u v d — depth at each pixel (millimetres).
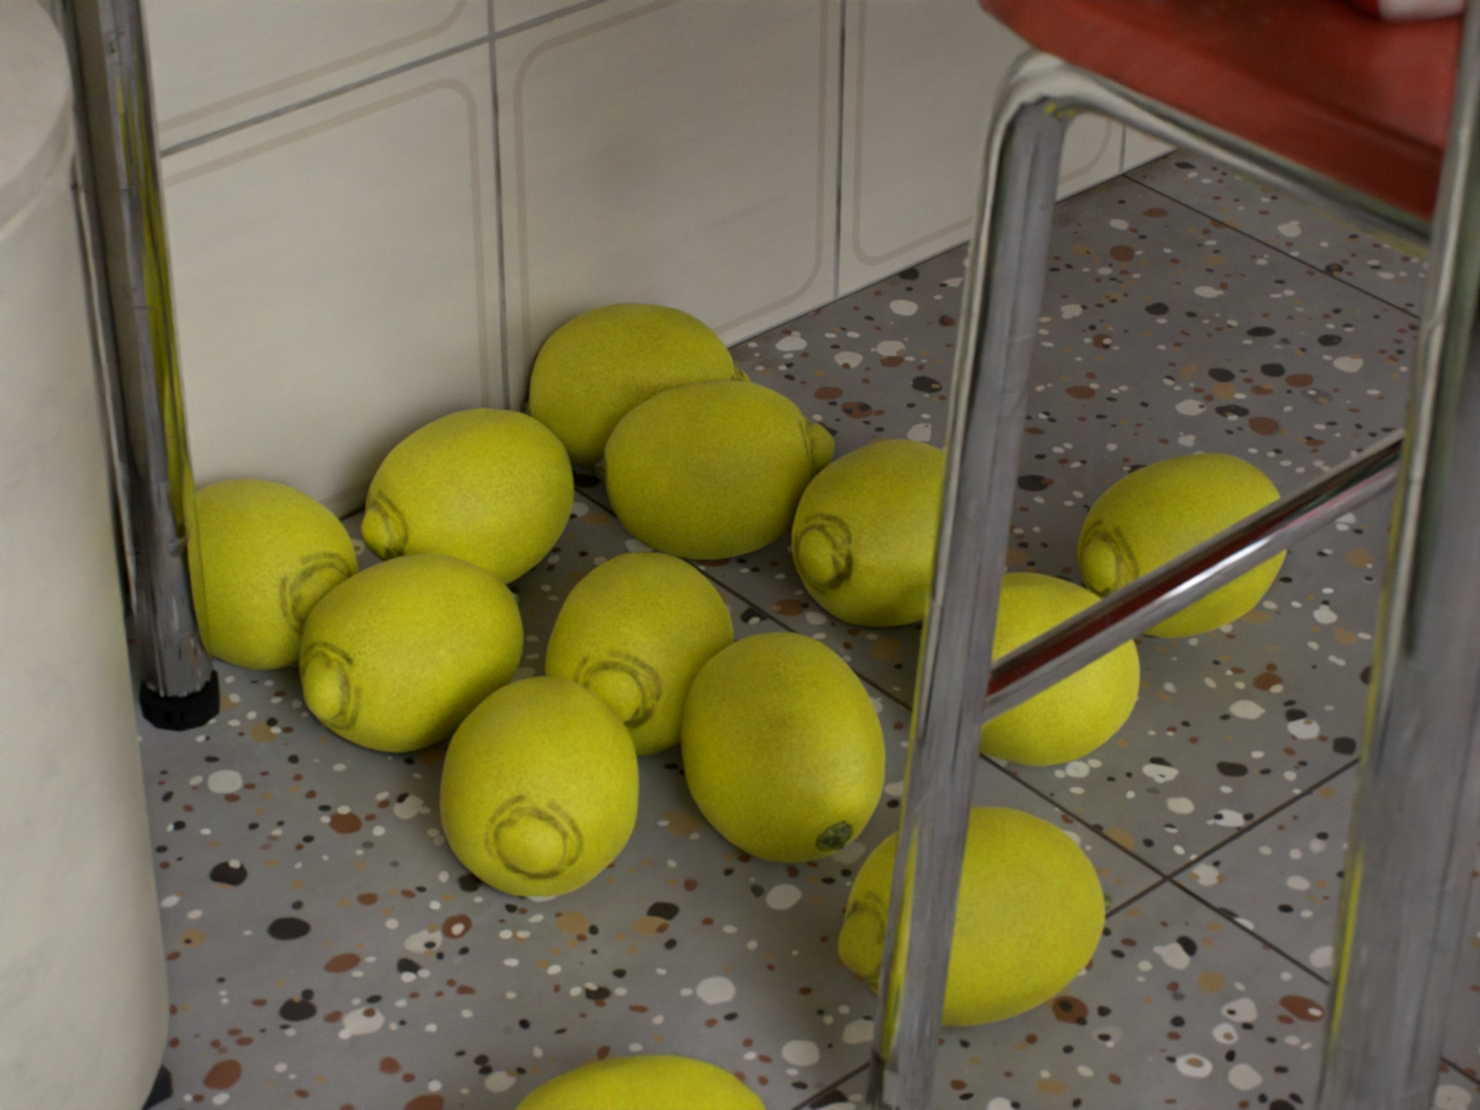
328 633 1240
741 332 1536
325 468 1394
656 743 1246
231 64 1266
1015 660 977
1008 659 978
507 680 1269
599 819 1170
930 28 1532
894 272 1593
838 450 1461
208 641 1281
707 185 1477
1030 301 878
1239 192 1665
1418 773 747
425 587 1250
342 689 1235
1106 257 1608
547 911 1199
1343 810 1249
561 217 1423
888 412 1488
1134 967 1174
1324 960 1178
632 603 1236
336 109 1311
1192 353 1532
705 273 1502
